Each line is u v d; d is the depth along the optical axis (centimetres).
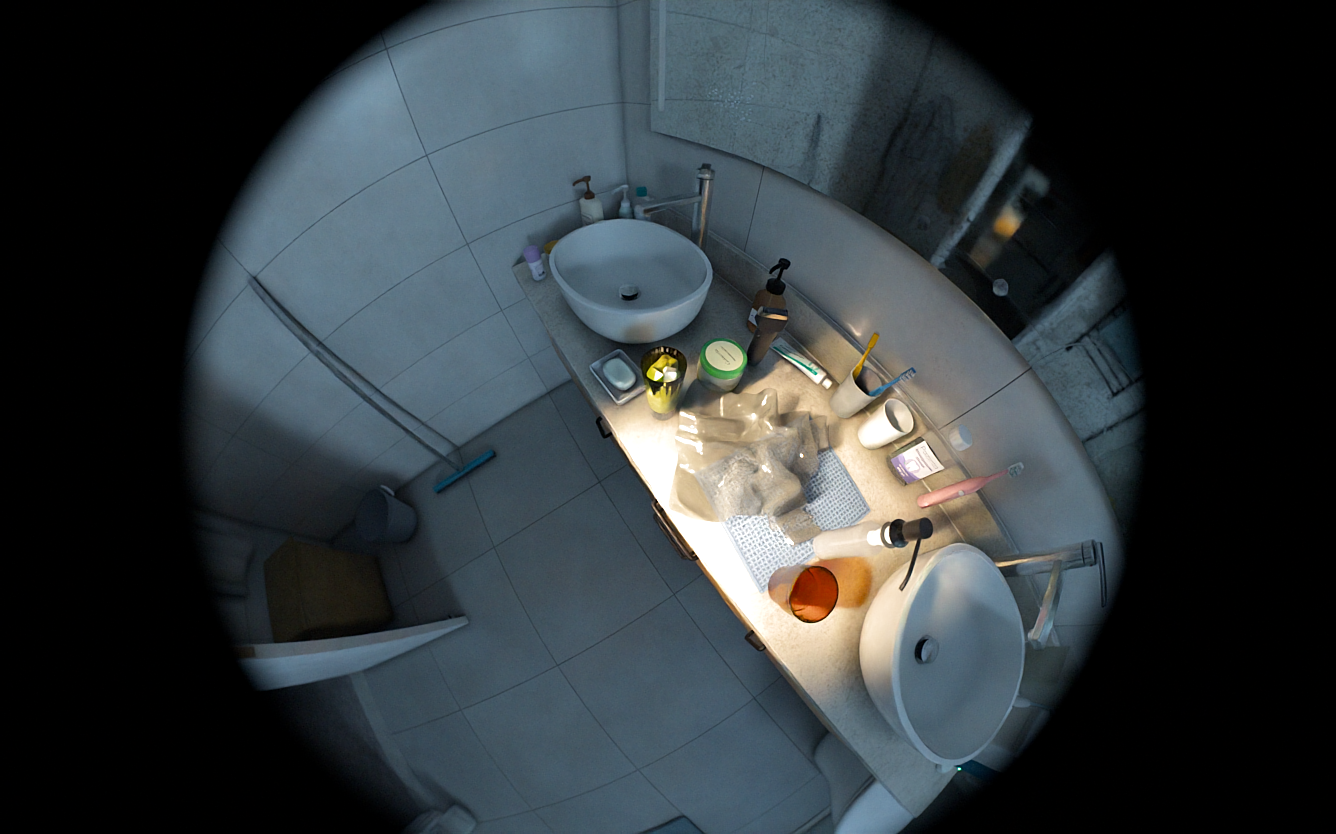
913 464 42.2
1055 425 20.3
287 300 37.5
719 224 63.2
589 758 73.4
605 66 44.3
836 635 36.1
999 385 27.7
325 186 28.4
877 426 45.5
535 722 79.5
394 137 32.3
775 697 86.4
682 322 54.7
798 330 60.4
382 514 107.5
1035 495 25.6
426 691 78.4
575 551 114.6
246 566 41.6
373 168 34.4
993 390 29.0
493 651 92.5
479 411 126.5
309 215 29.8
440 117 35.6
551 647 95.8
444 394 105.0
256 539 54.7
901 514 44.7
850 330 50.3
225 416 33.0
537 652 94.4
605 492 126.5
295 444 62.3
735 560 42.4
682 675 92.4
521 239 78.6
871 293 41.8
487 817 49.7
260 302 30.8
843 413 52.3
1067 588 19.0
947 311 31.1
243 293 25.2
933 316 33.7
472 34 22.3
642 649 97.3
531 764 69.1
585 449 135.4
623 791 65.9
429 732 68.3
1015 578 29.7
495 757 68.4
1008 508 31.2
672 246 63.7
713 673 92.6
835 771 53.9
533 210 72.9
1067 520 19.8
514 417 142.5
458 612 98.6
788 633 36.8
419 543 110.8
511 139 51.1
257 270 25.8
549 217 78.1
